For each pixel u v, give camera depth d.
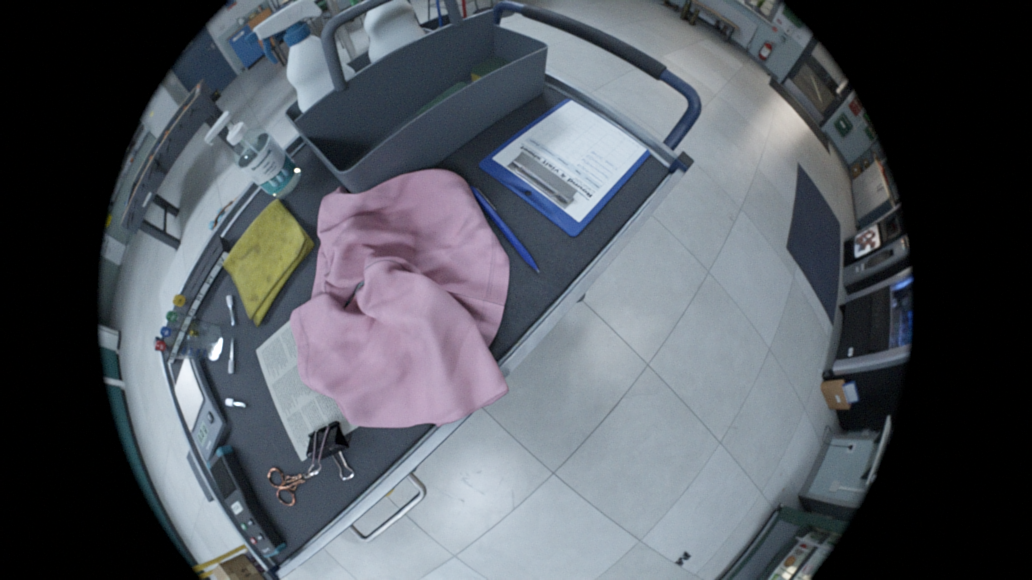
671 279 1.296
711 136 1.552
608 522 1.038
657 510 1.040
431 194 0.331
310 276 0.322
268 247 0.321
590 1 2.131
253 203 0.354
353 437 0.279
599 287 1.286
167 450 0.968
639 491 1.070
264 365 0.294
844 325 1.051
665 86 1.671
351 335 0.299
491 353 0.301
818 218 1.436
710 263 1.318
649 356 1.214
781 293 1.283
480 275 0.316
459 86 0.375
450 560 0.994
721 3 1.628
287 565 0.207
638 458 1.109
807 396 1.125
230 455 0.249
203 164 1.617
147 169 0.633
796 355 1.191
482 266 0.316
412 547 1.006
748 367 1.188
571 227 0.331
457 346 0.274
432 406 0.268
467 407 0.258
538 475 1.102
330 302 0.282
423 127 0.279
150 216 1.559
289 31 0.155
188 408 0.248
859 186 1.349
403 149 0.284
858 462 0.515
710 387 1.173
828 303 1.260
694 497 1.043
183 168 1.668
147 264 1.381
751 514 0.974
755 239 1.361
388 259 0.274
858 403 0.782
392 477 0.253
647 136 0.351
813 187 1.523
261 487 0.254
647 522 1.027
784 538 0.646
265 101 1.751
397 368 0.288
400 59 0.276
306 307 0.292
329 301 0.282
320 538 0.228
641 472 1.092
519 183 0.345
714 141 1.541
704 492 1.046
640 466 1.099
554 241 0.330
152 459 0.882
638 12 2.129
